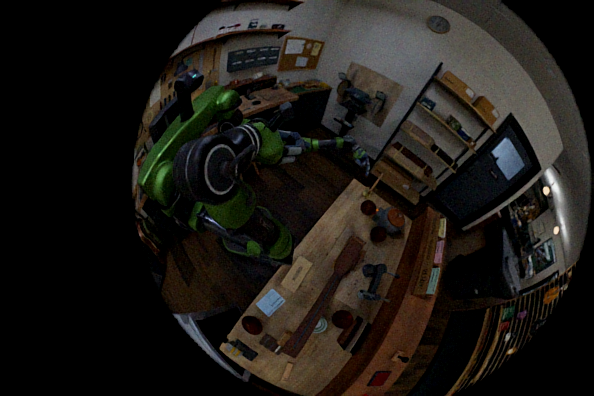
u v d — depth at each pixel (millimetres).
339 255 600
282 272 465
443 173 1984
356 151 846
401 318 361
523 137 988
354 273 574
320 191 1793
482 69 890
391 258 708
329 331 371
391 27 1041
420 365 624
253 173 1502
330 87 1937
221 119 352
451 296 1506
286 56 1153
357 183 932
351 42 1372
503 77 766
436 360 629
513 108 912
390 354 244
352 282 544
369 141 2322
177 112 128
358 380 131
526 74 462
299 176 1788
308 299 439
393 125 1972
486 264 1128
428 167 1921
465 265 1503
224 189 96
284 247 254
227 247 756
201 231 219
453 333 927
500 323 427
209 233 849
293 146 236
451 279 1530
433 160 1994
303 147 265
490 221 2131
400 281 565
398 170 2204
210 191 77
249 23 344
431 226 674
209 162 73
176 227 438
